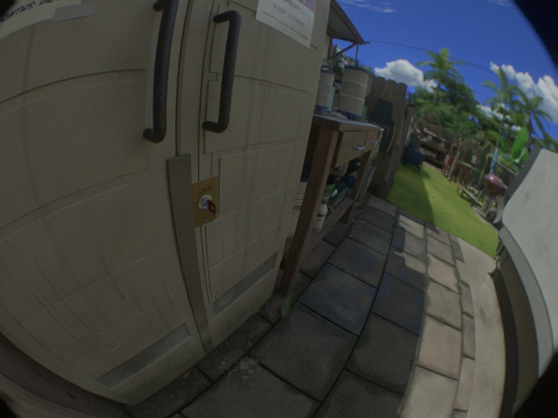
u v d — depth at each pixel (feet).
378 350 2.417
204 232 1.260
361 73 2.308
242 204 1.469
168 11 0.386
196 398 1.668
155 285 1.056
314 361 2.325
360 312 3.113
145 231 0.882
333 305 3.245
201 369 2.049
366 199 7.415
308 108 1.635
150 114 0.681
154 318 1.137
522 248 1.938
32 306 0.389
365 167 4.762
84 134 0.486
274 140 1.431
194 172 1.006
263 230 1.887
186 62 0.679
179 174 0.911
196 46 0.666
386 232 5.523
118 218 0.735
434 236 5.652
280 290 3.317
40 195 0.403
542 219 1.341
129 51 0.464
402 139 6.417
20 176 0.309
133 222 0.808
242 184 1.356
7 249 0.285
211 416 1.481
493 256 4.656
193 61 0.700
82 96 0.416
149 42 0.501
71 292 0.599
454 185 14.412
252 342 2.541
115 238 0.751
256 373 2.120
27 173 0.333
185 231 1.093
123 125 0.602
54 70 0.274
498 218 3.605
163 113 0.590
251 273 2.143
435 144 20.713
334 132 1.914
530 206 2.010
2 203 0.252
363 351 2.432
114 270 0.798
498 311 2.420
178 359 1.623
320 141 2.033
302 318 2.985
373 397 1.708
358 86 2.416
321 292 3.492
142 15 0.404
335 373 2.140
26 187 0.342
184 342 1.589
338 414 1.560
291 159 1.751
